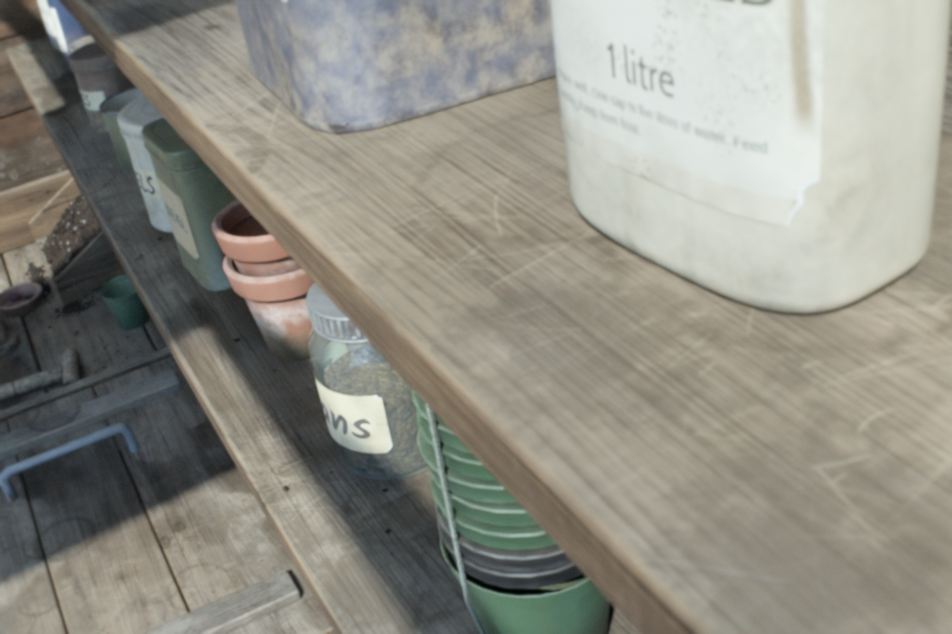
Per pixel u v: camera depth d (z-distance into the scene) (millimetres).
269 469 752
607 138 285
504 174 357
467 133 391
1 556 1215
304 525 698
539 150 370
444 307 292
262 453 768
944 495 208
